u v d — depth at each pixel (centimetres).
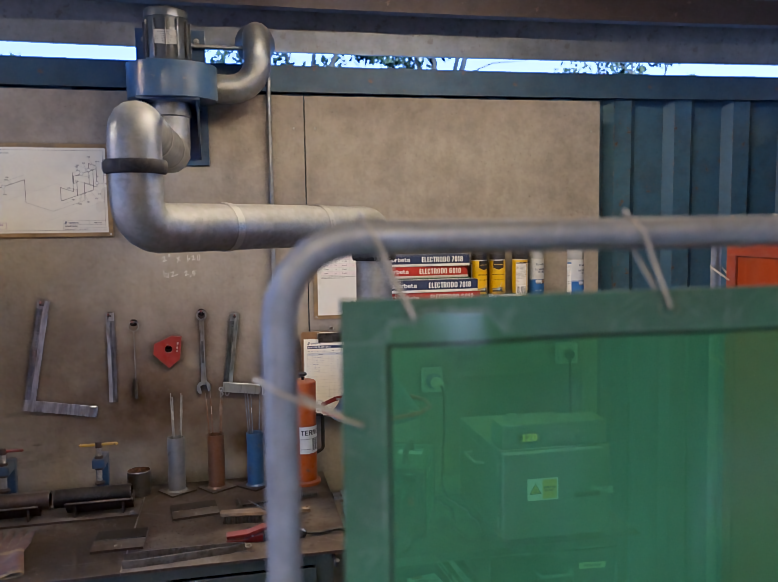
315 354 296.7
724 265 347.9
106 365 284.2
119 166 177.8
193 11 299.5
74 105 274.9
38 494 256.8
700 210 345.7
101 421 285.4
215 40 302.0
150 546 235.1
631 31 337.0
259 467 285.0
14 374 278.1
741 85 338.6
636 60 338.6
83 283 280.2
